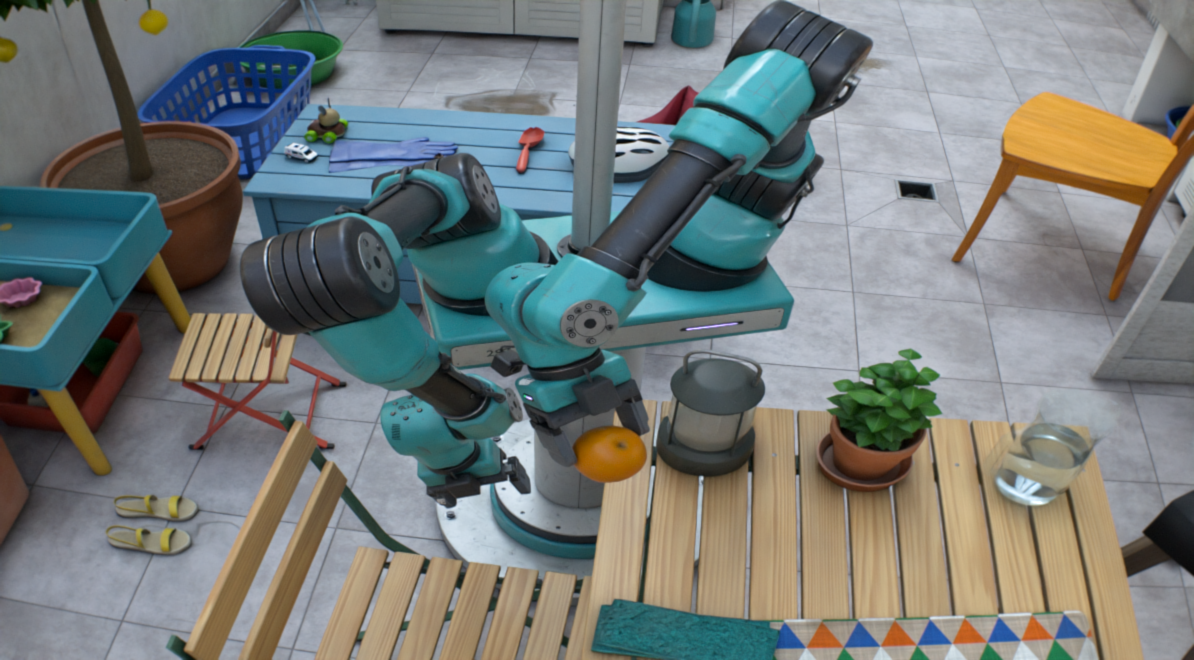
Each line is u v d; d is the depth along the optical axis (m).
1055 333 2.639
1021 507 1.346
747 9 4.154
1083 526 1.319
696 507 1.341
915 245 2.913
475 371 2.471
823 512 1.337
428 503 2.163
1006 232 2.983
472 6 3.718
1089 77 3.855
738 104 0.916
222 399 2.122
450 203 1.280
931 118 3.496
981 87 3.709
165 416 2.320
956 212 3.051
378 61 3.690
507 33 3.804
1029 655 1.158
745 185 1.419
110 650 1.832
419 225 1.161
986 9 4.330
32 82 2.408
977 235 2.768
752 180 1.411
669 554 1.281
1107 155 2.573
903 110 3.529
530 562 2.004
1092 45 4.112
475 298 1.451
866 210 3.037
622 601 1.202
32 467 2.178
